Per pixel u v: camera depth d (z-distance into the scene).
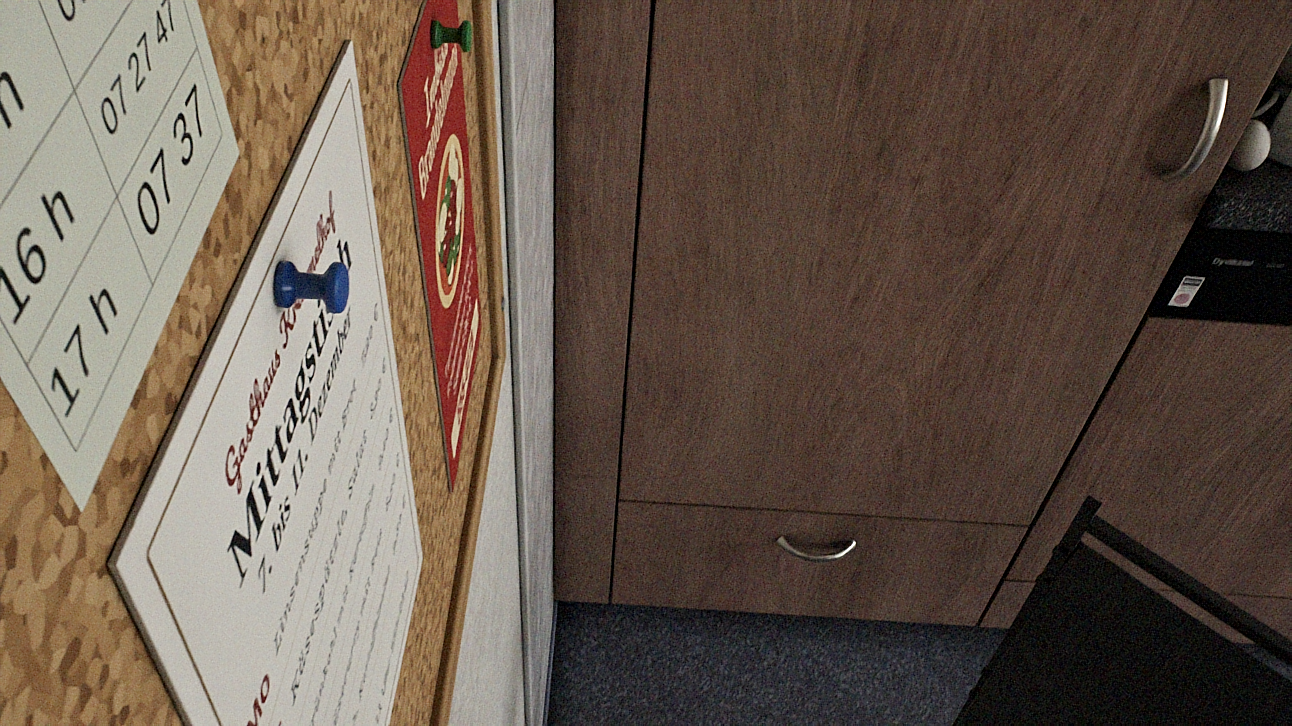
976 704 0.957
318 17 0.232
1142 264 1.144
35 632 0.130
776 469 1.416
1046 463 1.385
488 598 0.764
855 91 1.009
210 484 0.180
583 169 1.085
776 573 1.590
